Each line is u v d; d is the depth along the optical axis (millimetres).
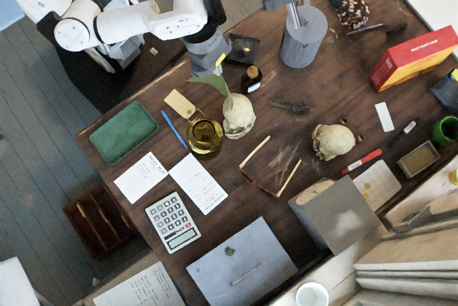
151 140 1622
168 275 1714
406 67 1474
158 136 1624
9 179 2350
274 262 1461
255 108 1640
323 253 1548
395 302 1032
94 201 2197
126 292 1703
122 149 1613
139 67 2274
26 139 2388
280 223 1567
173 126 1623
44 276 2261
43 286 2252
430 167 1599
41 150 2377
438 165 1600
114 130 1626
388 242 1286
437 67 1666
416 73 1615
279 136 1622
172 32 1125
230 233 1562
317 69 1666
